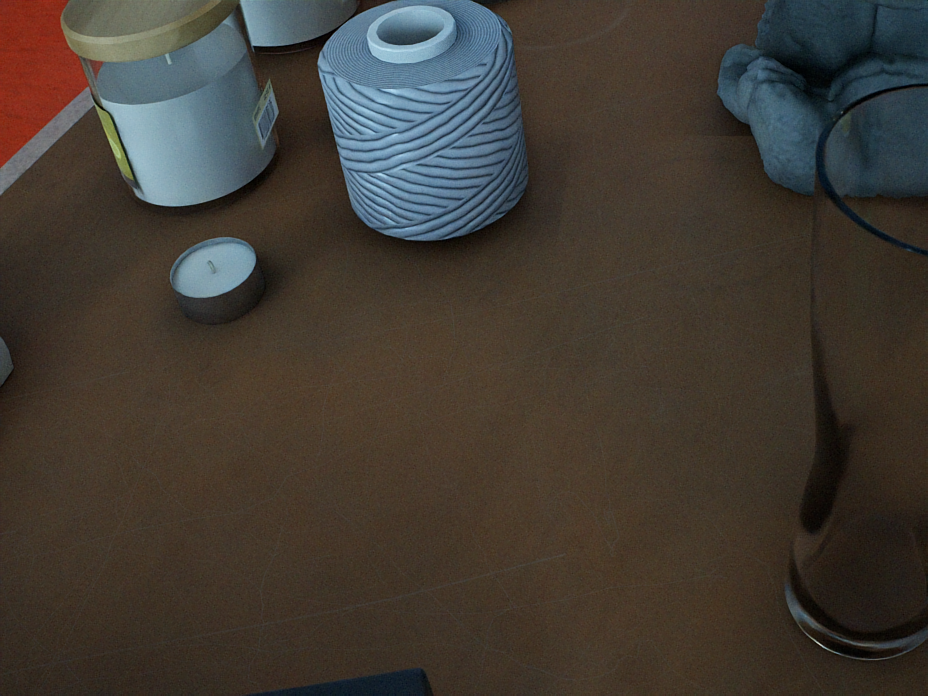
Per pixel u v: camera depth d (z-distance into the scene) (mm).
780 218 489
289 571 394
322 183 545
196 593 392
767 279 465
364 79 449
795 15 466
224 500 419
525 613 372
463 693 354
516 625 369
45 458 444
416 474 418
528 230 503
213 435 442
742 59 523
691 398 426
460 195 476
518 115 483
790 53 480
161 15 476
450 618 374
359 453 428
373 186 479
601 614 368
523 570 384
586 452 415
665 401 427
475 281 485
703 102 554
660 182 515
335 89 453
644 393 431
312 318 481
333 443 432
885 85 442
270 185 549
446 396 442
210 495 422
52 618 391
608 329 456
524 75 588
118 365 476
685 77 571
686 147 531
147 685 368
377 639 372
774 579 368
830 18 449
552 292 474
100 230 543
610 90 570
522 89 579
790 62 485
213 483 426
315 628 377
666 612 365
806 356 433
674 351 444
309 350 468
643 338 450
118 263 523
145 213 547
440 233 488
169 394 461
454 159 463
